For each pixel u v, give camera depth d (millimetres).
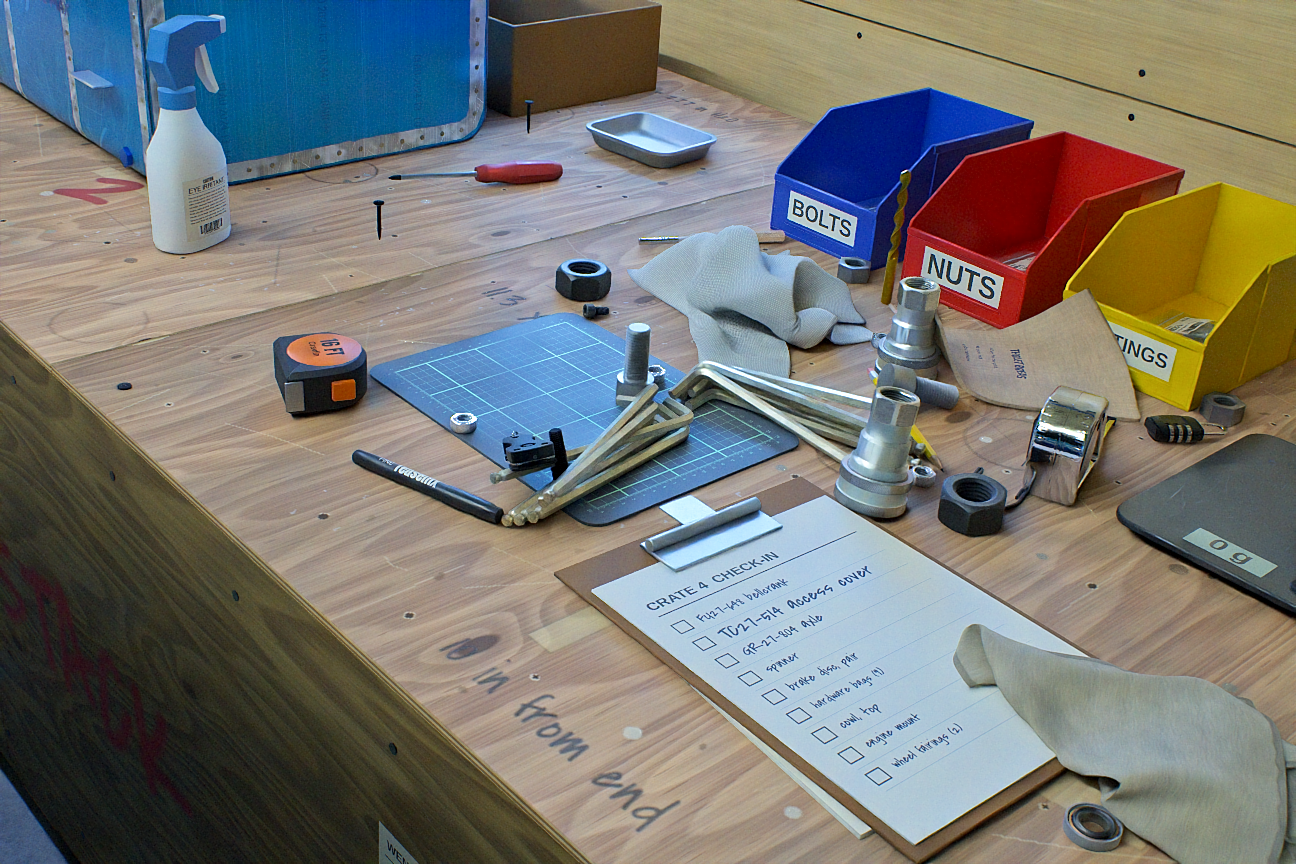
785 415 1174
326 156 1661
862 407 1141
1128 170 1515
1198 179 1635
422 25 1675
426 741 880
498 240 1512
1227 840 790
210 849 1247
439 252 1474
